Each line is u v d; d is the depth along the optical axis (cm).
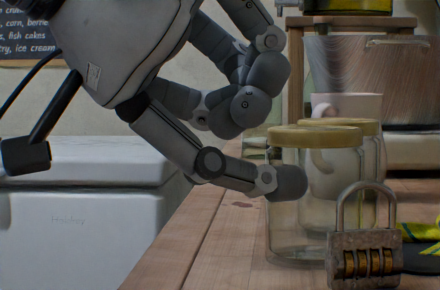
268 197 51.0
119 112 47.3
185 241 81.3
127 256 192.8
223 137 51.6
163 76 260.1
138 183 191.0
